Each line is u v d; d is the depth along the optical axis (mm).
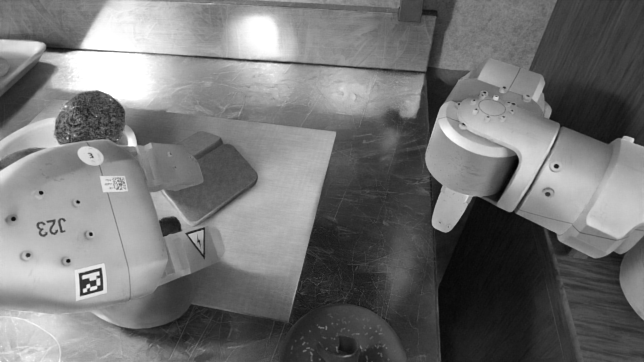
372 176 476
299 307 368
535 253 523
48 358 339
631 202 201
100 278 189
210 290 376
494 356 627
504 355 588
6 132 540
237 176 454
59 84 614
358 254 405
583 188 214
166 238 243
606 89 398
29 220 171
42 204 177
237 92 592
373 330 276
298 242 411
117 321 328
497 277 653
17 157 430
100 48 675
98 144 212
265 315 359
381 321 280
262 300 369
